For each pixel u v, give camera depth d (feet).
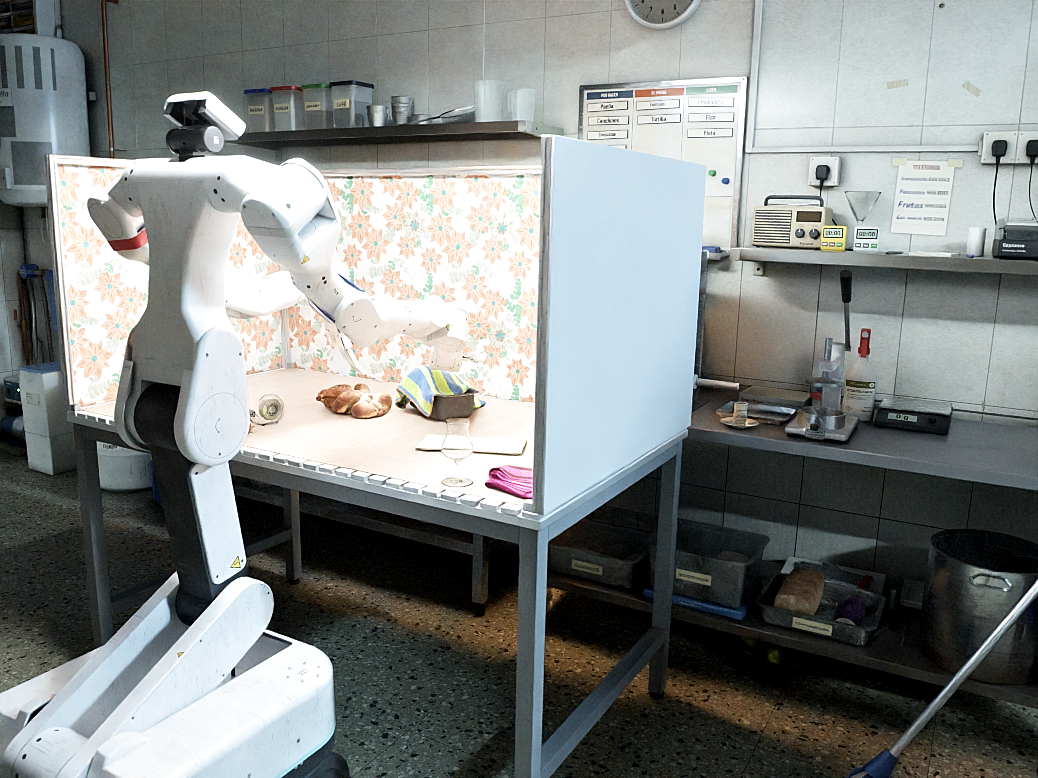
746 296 9.040
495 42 10.001
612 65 9.341
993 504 8.172
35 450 13.804
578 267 4.997
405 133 9.751
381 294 8.713
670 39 8.976
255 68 11.924
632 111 9.257
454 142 10.509
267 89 10.967
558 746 5.807
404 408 7.641
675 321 6.599
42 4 13.552
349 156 11.356
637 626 9.079
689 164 6.456
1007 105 7.559
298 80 11.575
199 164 5.017
